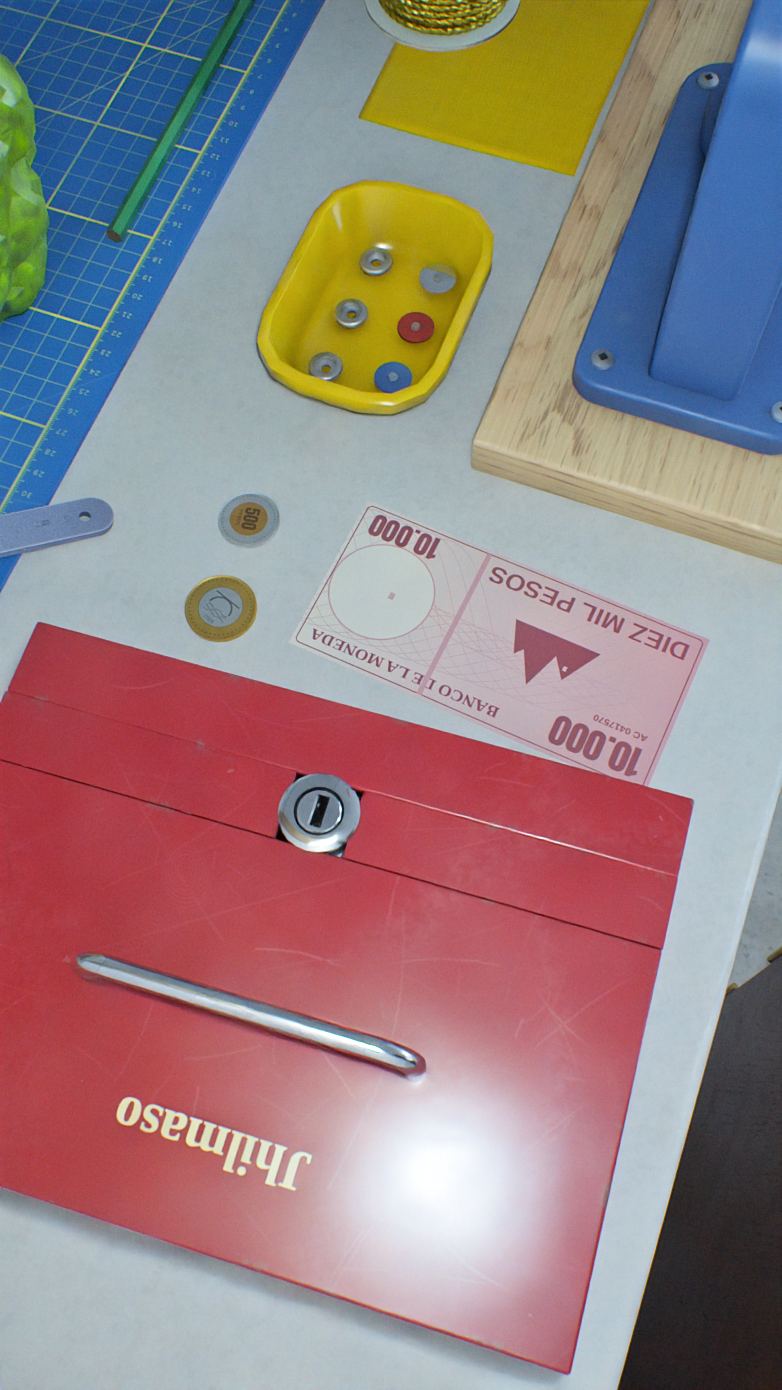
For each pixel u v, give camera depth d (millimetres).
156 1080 331
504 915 346
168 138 547
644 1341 887
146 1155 324
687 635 464
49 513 477
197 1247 316
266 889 350
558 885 349
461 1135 325
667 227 496
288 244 537
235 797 361
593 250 508
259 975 341
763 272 404
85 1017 338
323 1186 321
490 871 351
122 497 490
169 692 373
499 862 352
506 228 538
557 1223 317
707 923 424
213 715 370
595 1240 315
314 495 489
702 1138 926
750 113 354
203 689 374
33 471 492
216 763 365
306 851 354
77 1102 330
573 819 357
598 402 476
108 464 496
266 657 464
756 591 471
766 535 460
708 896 427
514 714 453
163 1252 388
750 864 431
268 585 475
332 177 550
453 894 349
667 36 552
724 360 446
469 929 345
